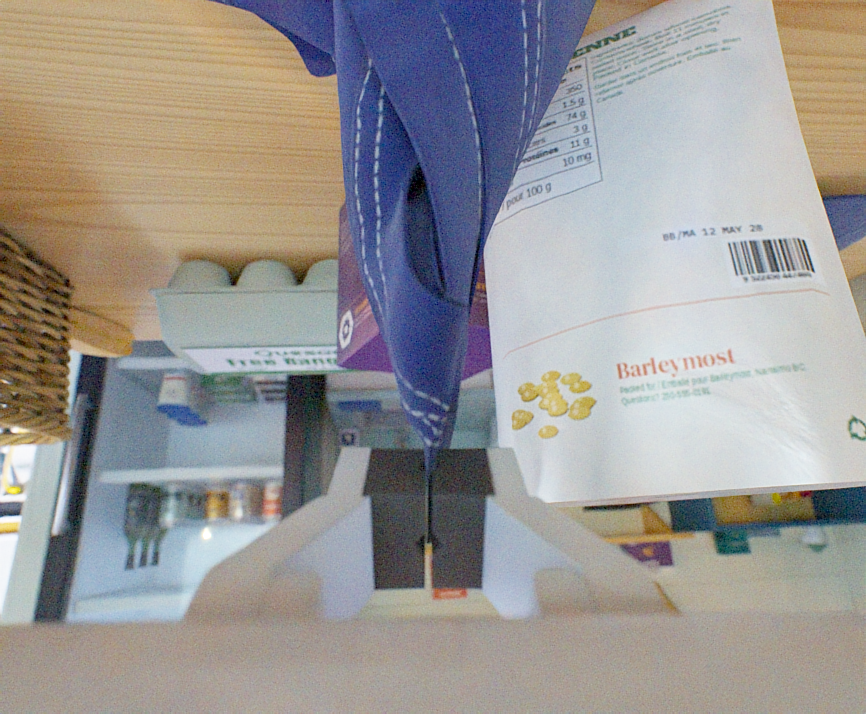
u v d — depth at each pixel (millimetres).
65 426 384
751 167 167
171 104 262
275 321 385
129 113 266
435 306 75
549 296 183
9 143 282
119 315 497
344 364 313
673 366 156
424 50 96
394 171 100
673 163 171
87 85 249
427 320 77
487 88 99
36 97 255
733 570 2152
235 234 376
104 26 222
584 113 202
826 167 335
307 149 297
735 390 149
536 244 190
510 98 103
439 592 1826
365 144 102
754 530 2089
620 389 160
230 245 389
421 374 81
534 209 194
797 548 2218
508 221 201
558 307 179
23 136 278
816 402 141
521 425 180
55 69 240
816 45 247
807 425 140
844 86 272
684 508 2077
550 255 186
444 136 94
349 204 104
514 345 192
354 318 300
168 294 381
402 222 81
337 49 111
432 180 91
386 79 93
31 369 360
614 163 182
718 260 159
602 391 162
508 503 77
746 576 2151
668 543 1986
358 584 79
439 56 96
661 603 58
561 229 185
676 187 168
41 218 346
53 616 1247
